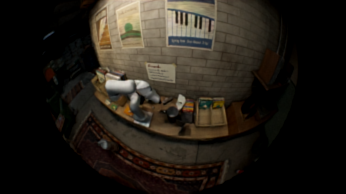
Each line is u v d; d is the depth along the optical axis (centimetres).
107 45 72.8
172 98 81.5
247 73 48.4
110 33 63.4
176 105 78.1
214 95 71.6
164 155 56.9
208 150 54.4
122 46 67.5
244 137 42.3
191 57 57.3
